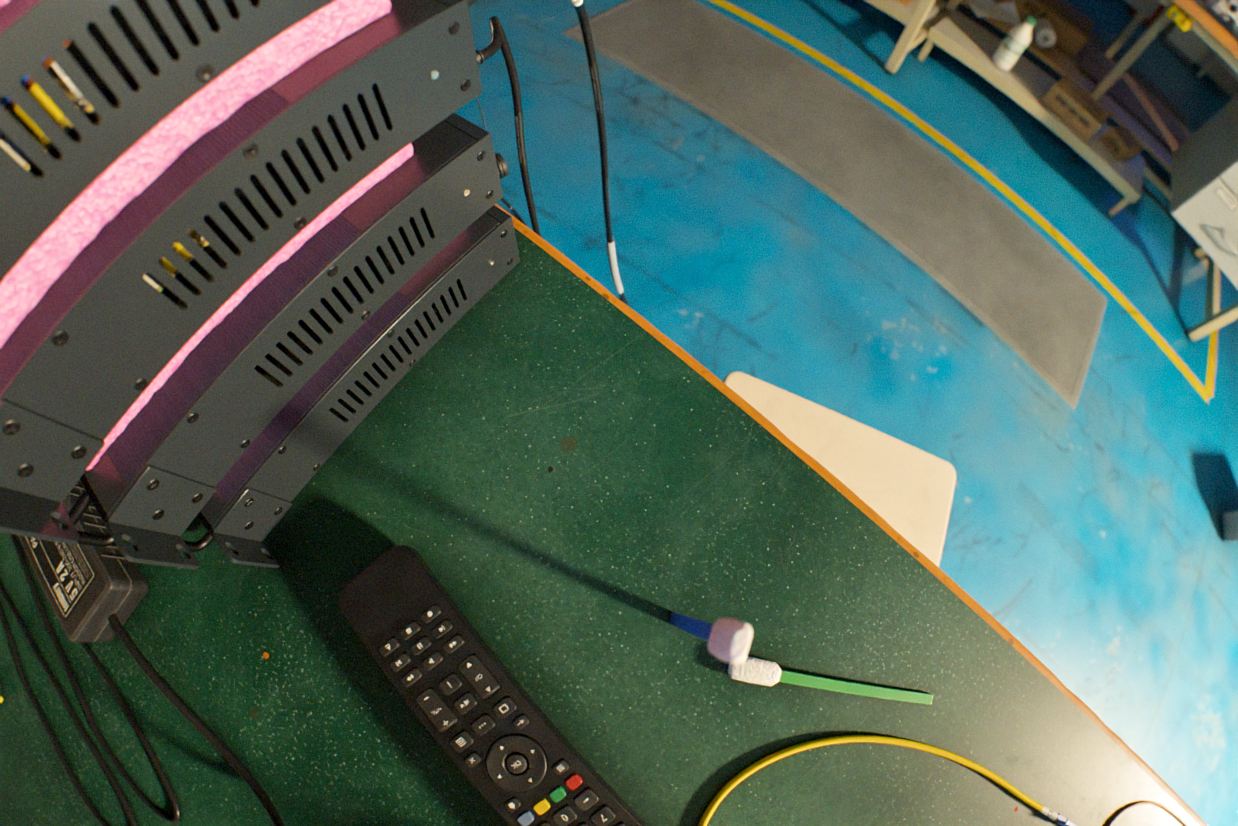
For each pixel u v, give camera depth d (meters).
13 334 0.094
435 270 0.256
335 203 0.183
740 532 0.272
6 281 0.086
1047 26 1.445
